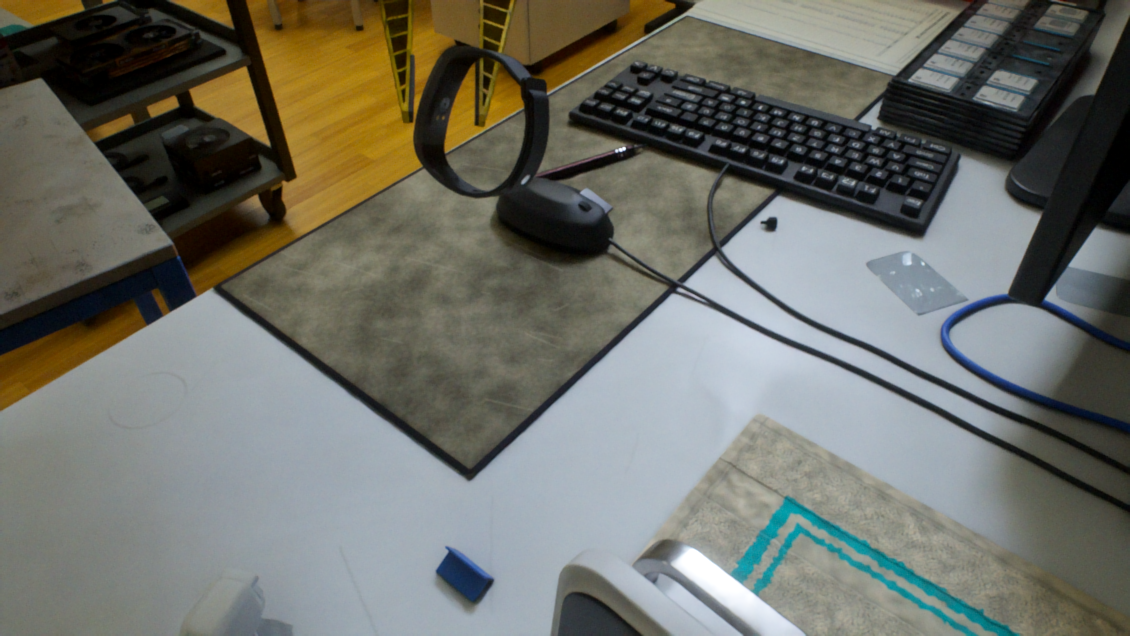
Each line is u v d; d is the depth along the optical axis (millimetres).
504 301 598
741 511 458
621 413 519
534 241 650
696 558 276
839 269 626
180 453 498
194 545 449
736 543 442
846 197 679
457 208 690
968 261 632
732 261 635
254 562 441
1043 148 732
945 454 491
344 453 497
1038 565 435
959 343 564
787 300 600
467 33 2504
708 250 642
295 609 420
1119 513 459
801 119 763
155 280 700
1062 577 429
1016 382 535
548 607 420
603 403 525
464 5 2442
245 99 2409
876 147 724
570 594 268
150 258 684
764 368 547
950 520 452
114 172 776
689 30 966
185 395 534
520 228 651
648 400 527
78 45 1634
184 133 1793
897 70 884
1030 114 717
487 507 466
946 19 987
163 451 499
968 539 443
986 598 417
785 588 422
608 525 456
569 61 2583
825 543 442
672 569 273
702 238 654
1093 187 419
